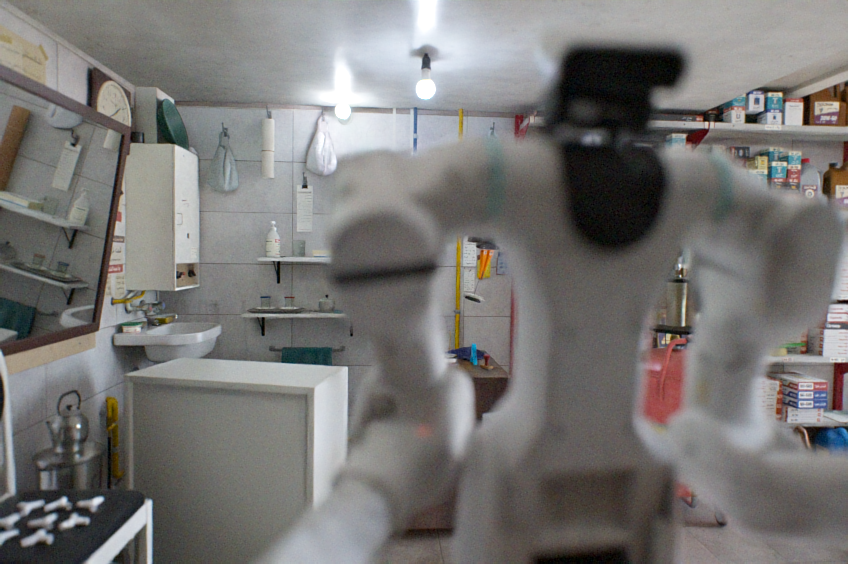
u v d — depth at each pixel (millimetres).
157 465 1994
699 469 618
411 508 573
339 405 2102
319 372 2077
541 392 544
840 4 1720
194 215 2889
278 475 1903
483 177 489
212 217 2983
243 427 1922
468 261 3084
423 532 2351
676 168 529
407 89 2681
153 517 2005
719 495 594
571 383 537
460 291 3096
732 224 550
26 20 1877
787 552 2233
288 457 1893
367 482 538
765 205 547
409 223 479
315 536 463
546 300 521
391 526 538
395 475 552
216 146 2969
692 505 2381
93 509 1492
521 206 500
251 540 1931
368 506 514
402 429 631
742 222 549
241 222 2995
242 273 3005
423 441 607
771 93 2946
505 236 532
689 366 666
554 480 579
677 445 647
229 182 2928
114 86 2420
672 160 534
